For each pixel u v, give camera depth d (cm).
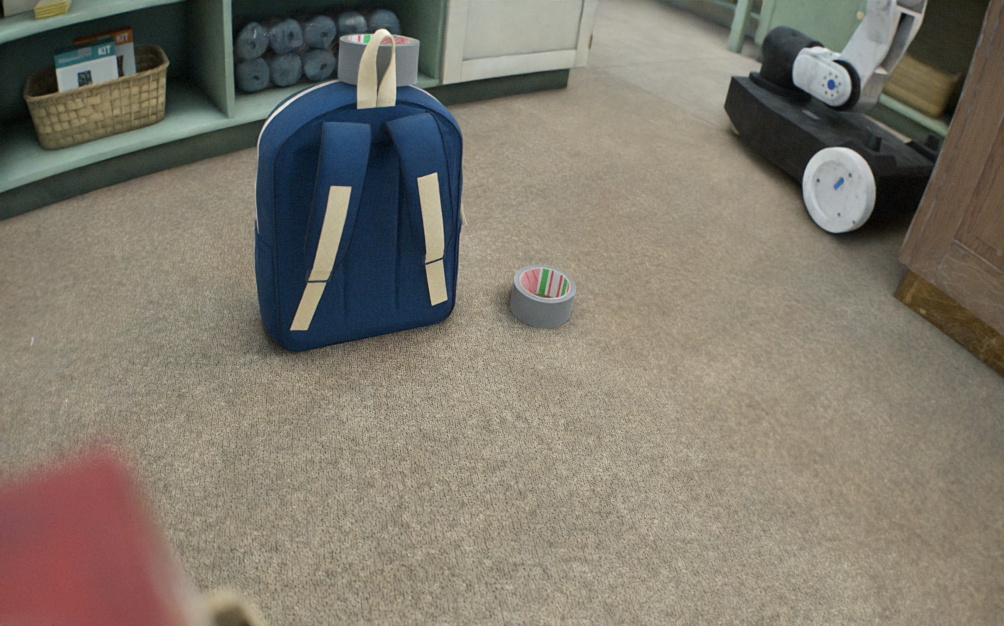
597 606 64.1
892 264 134.0
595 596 65.1
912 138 224.7
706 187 150.6
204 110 132.4
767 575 68.0
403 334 96.1
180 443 74.1
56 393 76.3
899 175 133.7
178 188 123.3
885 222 152.5
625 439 84.2
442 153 75.2
